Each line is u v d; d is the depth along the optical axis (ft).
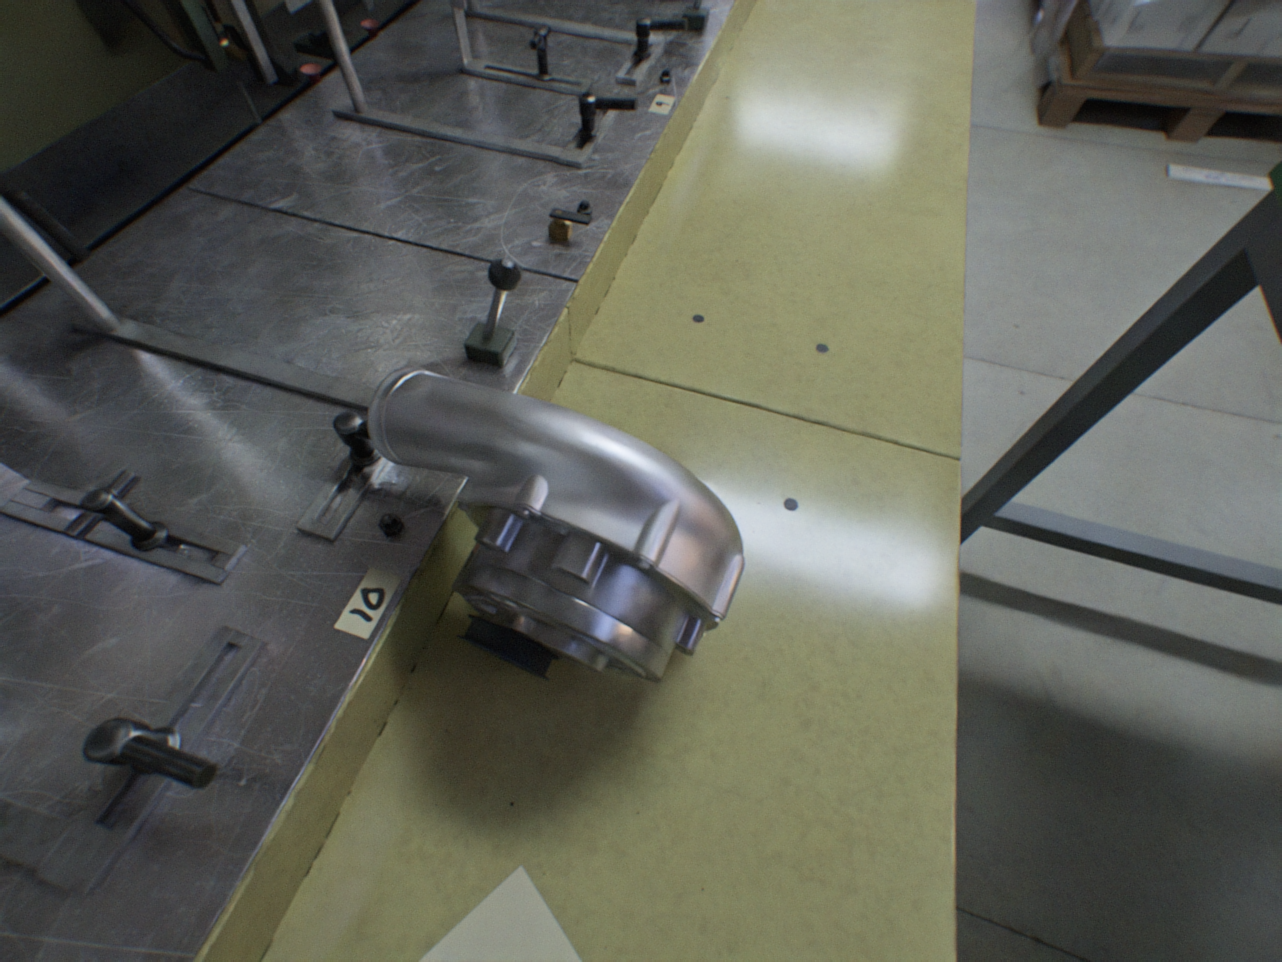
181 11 2.016
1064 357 5.424
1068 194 6.817
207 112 3.183
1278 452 4.876
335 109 2.116
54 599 1.151
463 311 1.604
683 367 1.777
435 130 2.059
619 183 1.946
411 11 2.610
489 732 1.219
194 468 1.317
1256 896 3.277
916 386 1.756
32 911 0.899
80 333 1.528
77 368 1.465
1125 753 3.625
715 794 1.165
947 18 3.144
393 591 1.170
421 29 2.521
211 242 1.738
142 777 0.990
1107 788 3.520
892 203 2.256
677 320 1.886
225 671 1.062
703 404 1.701
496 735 1.216
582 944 1.037
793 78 2.780
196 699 1.056
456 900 1.067
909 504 1.535
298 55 3.555
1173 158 7.213
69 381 1.442
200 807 0.967
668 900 1.072
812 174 2.352
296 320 1.573
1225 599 4.180
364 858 1.098
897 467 1.597
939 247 2.116
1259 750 3.663
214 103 3.211
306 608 1.149
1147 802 3.489
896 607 1.382
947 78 2.798
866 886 1.090
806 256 2.074
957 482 1.574
